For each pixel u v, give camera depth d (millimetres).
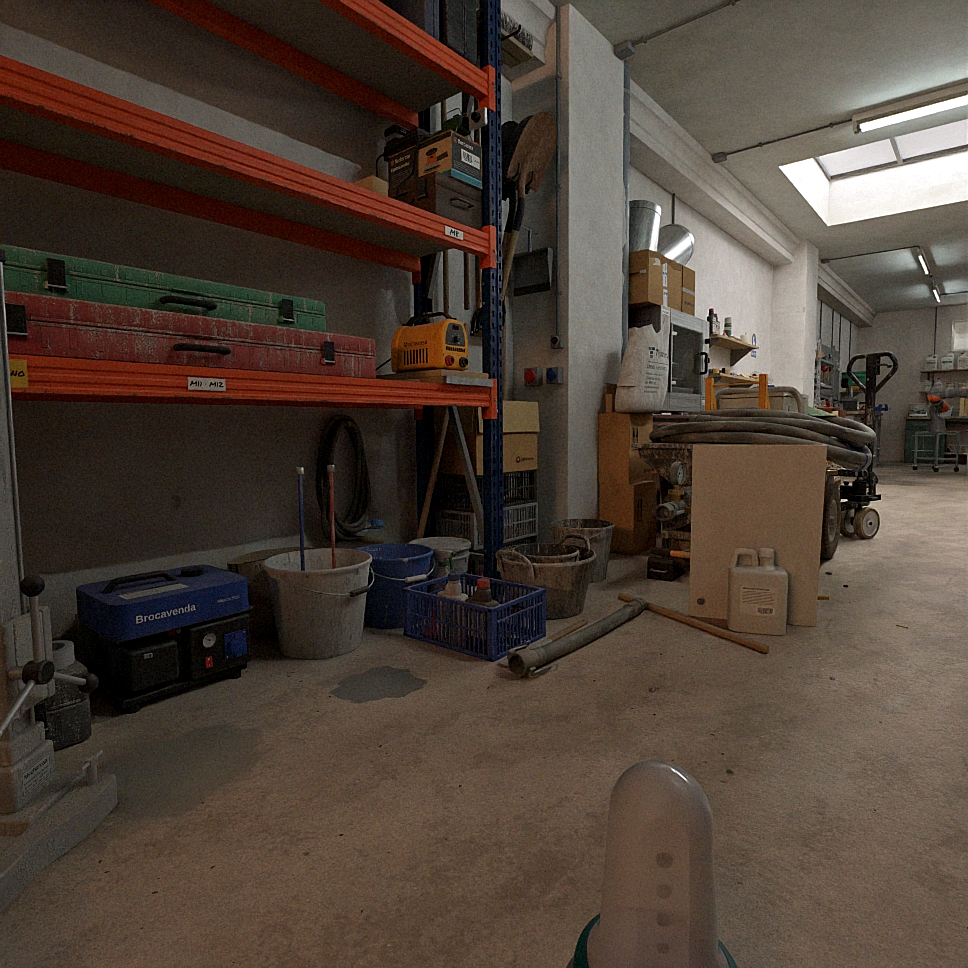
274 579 1902
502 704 1601
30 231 1717
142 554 1990
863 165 6262
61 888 962
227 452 2197
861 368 12061
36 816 1039
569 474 3291
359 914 910
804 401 3206
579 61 3178
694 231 5407
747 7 3120
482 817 1137
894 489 6714
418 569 2212
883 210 6270
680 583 2808
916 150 5915
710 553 2259
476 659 1912
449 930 880
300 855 1037
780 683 1713
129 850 1050
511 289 3424
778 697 1625
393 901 935
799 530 2146
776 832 1085
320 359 1895
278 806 1173
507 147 2852
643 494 3470
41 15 1708
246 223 2070
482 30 2399
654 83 3822
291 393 1798
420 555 2207
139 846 1060
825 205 6466
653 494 3574
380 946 853
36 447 1753
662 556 3149
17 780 1043
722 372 5458
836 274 8752
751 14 3174
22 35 1678
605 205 3453
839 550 3505
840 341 10690
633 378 3306
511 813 1148
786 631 2143
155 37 1942
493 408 2506
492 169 2437
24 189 1701
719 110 4156
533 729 1467
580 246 3269
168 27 1970
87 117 1361
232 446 2210
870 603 2466
